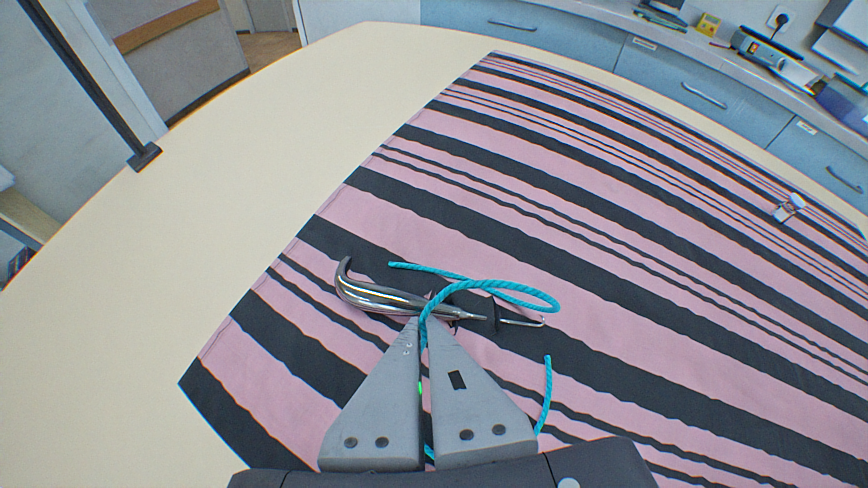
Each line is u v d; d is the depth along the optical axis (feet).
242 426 0.535
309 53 1.835
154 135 2.997
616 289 0.753
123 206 0.958
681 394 0.562
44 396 0.467
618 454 0.193
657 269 0.789
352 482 0.202
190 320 0.681
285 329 0.686
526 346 0.671
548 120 1.245
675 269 0.787
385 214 0.902
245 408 0.561
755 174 1.159
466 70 1.553
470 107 1.280
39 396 0.462
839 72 1.470
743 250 0.832
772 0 1.537
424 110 1.257
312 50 1.875
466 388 0.332
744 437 0.464
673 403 0.552
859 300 0.652
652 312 0.706
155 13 4.339
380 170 1.018
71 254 0.795
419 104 1.295
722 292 0.729
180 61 5.587
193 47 5.707
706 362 0.603
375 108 1.278
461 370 0.376
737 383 0.553
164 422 0.509
